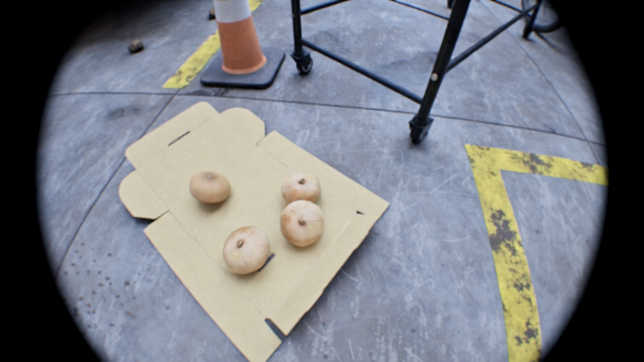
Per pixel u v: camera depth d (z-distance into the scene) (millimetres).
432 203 569
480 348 388
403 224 538
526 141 697
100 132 726
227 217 545
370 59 967
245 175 615
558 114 786
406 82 870
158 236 512
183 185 585
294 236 471
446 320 421
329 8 1324
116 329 400
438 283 461
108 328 399
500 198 575
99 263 475
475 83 879
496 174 620
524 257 485
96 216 544
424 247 506
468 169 630
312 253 495
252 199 574
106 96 850
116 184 602
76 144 696
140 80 904
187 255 491
